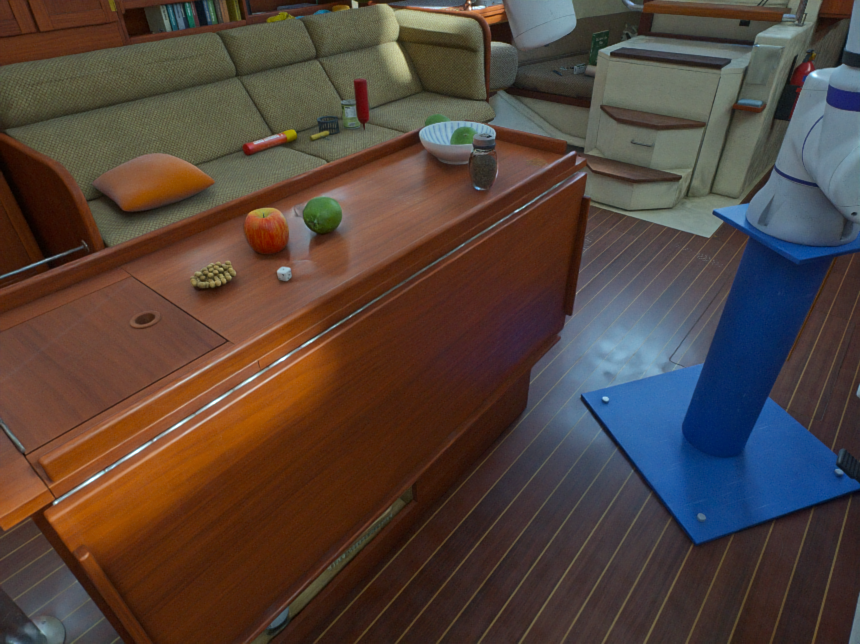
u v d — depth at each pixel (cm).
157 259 88.0
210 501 67.0
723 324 128.7
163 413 59.6
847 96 80.8
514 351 123.1
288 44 244.6
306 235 93.6
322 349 72.7
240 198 99.5
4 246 197.3
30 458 55.5
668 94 262.3
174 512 63.2
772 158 312.8
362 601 117.0
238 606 79.0
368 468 92.9
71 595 119.4
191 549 67.5
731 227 250.9
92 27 215.1
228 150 220.3
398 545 127.2
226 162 214.3
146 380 64.6
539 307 124.9
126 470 56.4
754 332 121.7
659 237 244.7
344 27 265.6
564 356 180.3
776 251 106.1
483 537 128.4
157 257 88.5
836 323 191.4
